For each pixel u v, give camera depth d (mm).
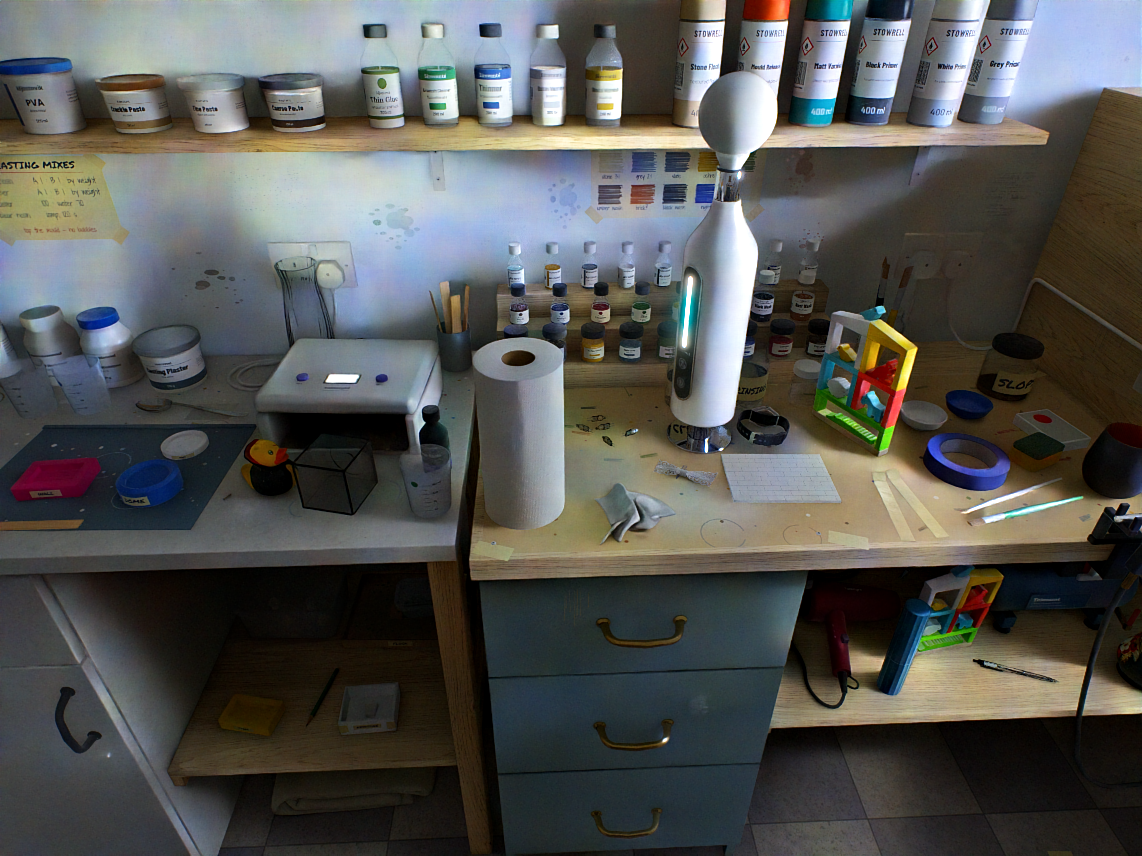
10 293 1310
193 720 1355
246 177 1217
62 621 1012
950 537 952
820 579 1490
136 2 1072
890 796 1560
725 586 998
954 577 1236
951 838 1487
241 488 1037
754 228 1305
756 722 1176
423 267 1318
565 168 1232
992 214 1310
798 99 1091
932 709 1240
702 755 1222
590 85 1056
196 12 1082
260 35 1103
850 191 1276
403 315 1368
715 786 1276
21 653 1031
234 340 1381
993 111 1107
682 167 1239
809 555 937
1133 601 1446
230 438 1139
